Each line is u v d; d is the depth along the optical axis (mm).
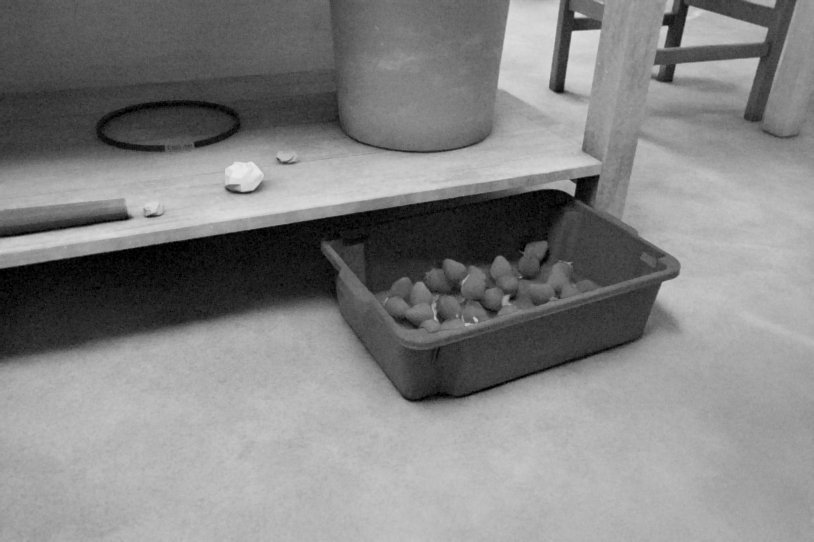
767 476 785
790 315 1062
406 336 790
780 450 820
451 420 847
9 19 1262
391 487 756
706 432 842
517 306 1058
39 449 790
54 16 1286
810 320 1052
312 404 864
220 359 935
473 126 1106
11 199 915
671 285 1127
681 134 1738
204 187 963
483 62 1055
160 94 1308
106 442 801
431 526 714
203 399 867
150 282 1093
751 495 761
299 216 922
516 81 2101
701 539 710
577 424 847
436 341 790
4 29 1267
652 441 826
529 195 1131
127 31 1343
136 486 748
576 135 1240
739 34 2726
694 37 2665
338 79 1117
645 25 990
